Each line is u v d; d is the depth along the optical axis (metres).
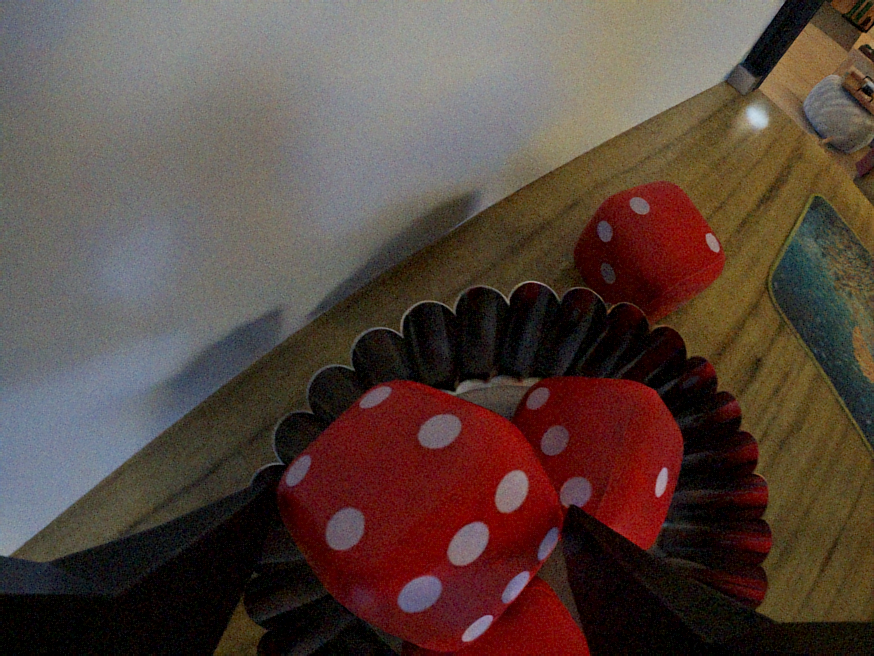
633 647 0.055
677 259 0.148
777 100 1.601
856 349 0.209
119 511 0.149
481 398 0.183
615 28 0.139
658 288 0.152
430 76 0.110
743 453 0.129
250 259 0.125
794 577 0.152
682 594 0.053
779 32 0.258
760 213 0.247
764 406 0.190
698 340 0.202
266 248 0.127
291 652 0.102
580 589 0.078
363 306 0.197
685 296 0.155
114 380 0.114
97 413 0.118
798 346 0.207
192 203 0.090
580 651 0.096
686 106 0.287
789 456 0.179
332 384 0.134
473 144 0.159
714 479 0.137
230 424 0.172
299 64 0.078
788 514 0.166
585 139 0.228
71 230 0.066
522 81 0.139
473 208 0.211
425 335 0.150
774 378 0.197
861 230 0.263
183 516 0.065
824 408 0.191
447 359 0.163
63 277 0.072
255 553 0.080
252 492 0.084
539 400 0.141
